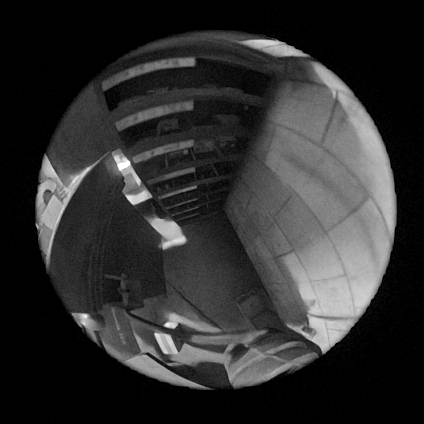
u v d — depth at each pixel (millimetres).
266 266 649
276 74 106
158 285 608
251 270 848
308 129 170
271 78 117
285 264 449
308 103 111
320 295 199
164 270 815
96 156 384
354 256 97
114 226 359
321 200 221
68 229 83
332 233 192
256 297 680
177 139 285
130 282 293
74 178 305
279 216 442
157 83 143
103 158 248
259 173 489
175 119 296
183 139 296
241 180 677
